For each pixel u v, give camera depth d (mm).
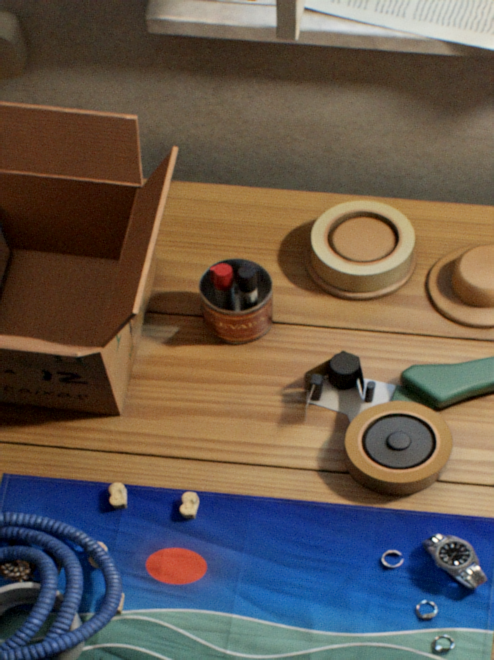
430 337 1705
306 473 1653
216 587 1611
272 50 1574
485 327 1701
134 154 1506
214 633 1594
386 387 1683
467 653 1581
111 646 1591
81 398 1640
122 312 1442
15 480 1656
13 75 1612
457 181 1803
